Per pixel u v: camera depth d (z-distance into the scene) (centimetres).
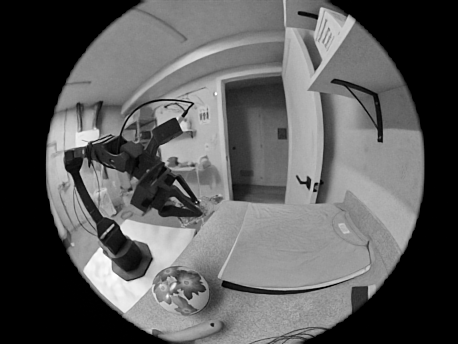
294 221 26.1
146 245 28.2
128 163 12.5
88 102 61.3
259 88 218.8
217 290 12.8
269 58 94.4
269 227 25.8
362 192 23.0
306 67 35.4
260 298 10.5
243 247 20.4
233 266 15.7
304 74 41.1
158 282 8.4
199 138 158.4
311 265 12.5
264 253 18.2
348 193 30.5
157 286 7.6
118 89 99.9
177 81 130.8
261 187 263.2
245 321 5.6
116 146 12.5
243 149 267.7
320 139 42.6
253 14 36.8
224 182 161.9
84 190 12.8
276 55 86.3
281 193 223.7
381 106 9.8
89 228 61.4
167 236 36.6
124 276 10.9
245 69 114.1
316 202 67.4
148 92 133.2
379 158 15.0
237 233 29.8
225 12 34.3
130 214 145.6
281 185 259.1
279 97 211.8
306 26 14.0
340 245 13.6
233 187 275.5
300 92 57.9
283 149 239.2
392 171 9.2
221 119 140.2
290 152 114.4
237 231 30.7
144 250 25.6
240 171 283.3
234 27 57.6
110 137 11.5
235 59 99.4
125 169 12.3
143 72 96.6
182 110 155.8
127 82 98.0
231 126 262.2
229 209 42.7
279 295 10.3
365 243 9.6
